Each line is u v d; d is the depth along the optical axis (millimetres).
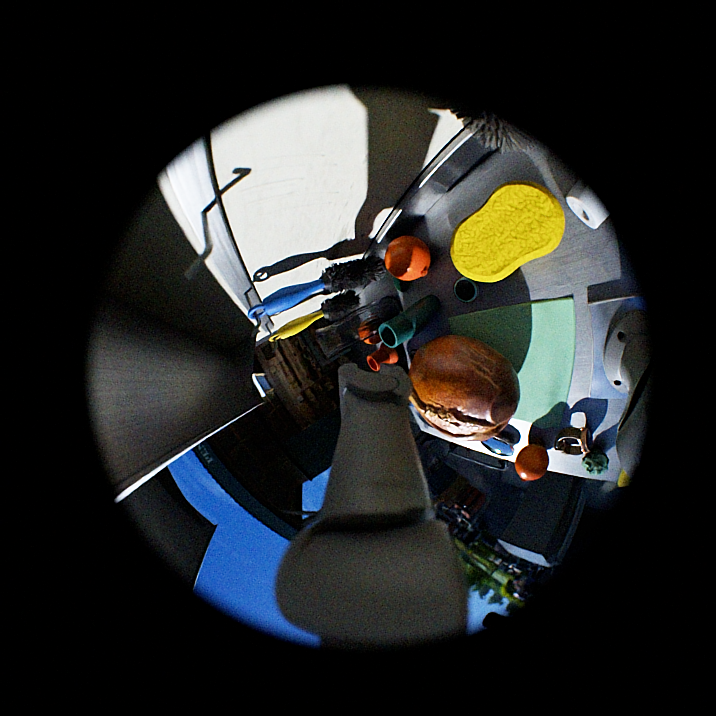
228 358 253
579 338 76
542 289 100
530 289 115
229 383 214
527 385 175
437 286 240
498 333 190
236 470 1084
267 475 1681
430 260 201
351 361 3804
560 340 103
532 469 142
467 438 197
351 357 3641
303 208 97
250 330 278
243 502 967
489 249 106
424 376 229
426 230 184
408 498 51
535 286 107
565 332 93
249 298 163
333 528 51
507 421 165
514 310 149
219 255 80
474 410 169
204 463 856
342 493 56
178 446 56
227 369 229
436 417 224
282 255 150
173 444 51
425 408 248
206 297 115
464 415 182
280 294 170
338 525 52
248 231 85
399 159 62
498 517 1582
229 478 962
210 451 920
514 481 1093
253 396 300
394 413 117
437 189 106
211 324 162
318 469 2341
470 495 880
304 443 2300
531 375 162
